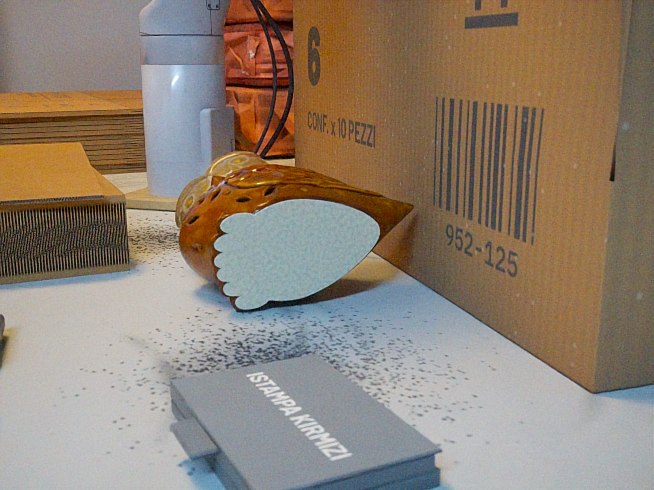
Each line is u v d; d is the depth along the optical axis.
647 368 0.385
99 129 1.087
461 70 0.483
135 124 1.103
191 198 0.580
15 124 1.045
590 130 0.367
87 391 0.384
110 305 0.519
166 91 0.820
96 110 1.078
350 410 0.326
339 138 0.720
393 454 0.290
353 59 0.668
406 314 0.499
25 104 1.224
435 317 0.493
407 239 0.584
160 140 0.835
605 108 0.356
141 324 0.482
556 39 0.390
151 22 0.808
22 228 0.563
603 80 0.357
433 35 0.516
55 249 0.576
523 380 0.396
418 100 0.546
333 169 0.743
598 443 0.331
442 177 0.519
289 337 0.459
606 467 0.311
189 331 0.469
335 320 0.488
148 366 0.416
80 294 0.543
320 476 0.275
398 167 0.590
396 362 0.421
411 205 0.548
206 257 0.508
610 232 0.360
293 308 0.512
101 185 0.631
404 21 0.559
